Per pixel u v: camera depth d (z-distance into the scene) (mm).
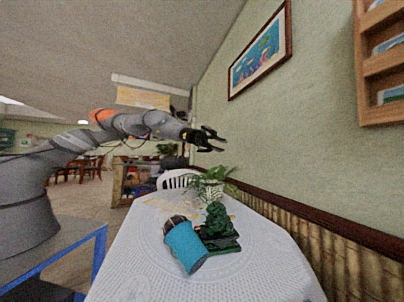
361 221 286
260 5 644
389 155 257
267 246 345
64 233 492
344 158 319
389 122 238
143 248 328
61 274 758
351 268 293
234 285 241
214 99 1129
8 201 387
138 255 305
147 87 1627
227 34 970
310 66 406
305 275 262
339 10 346
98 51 1169
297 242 406
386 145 261
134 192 1841
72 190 2354
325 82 366
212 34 978
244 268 277
